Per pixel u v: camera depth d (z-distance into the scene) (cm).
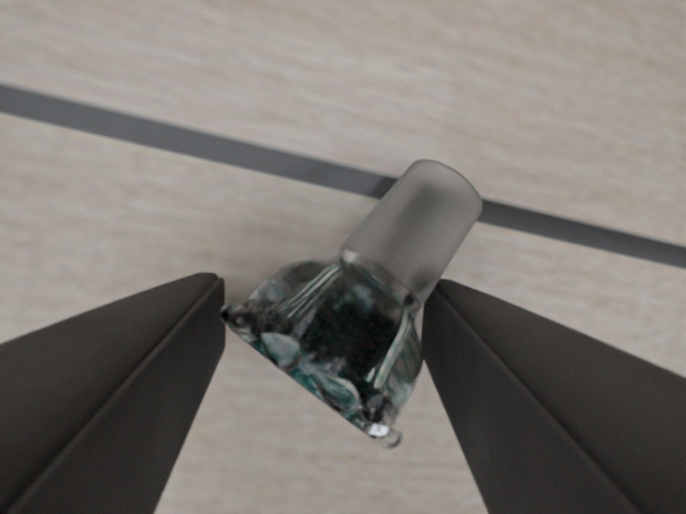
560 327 6.9
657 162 11.4
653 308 11.8
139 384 5.1
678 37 11.1
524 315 7.5
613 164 11.2
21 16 9.2
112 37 9.4
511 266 11.1
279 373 10.6
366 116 10.3
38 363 5.1
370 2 10.1
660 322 11.9
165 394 6.0
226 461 10.6
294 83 10.0
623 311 11.7
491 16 10.5
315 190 10.3
